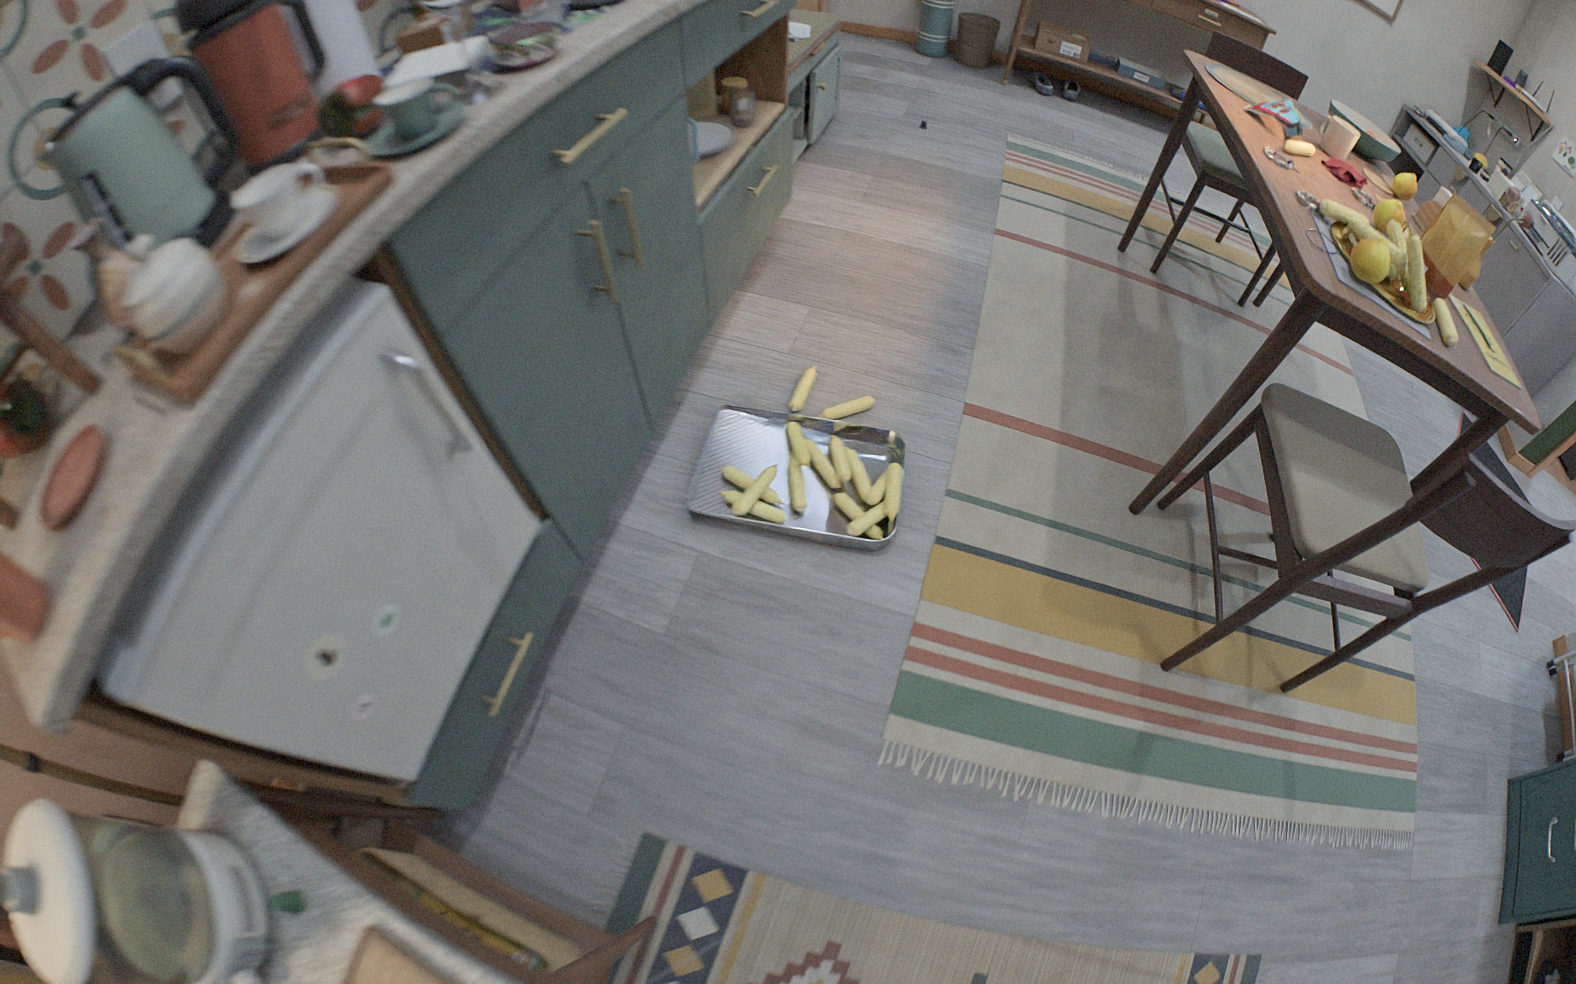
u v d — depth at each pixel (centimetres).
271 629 42.1
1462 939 62.2
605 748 101.8
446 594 69.4
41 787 34.1
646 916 86.2
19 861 14.6
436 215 50.9
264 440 38.2
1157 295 169.8
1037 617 115.7
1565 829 51.7
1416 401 156.5
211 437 32.5
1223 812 92.8
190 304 30.8
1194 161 147.9
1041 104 243.7
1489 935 59.1
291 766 48.4
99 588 23.8
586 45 60.5
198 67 31.1
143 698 28.0
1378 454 83.0
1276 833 89.1
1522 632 105.8
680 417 139.6
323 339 43.0
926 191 192.1
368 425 50.0
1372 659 107.1
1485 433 65.5
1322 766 95.1
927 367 149.1
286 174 37.9
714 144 127.4
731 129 129.7
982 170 202.6
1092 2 222.8
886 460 134.5
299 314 37.9
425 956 37.5
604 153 75.0
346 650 52.8
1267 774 95.9
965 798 98.2
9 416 24.2
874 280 165.7
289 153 48.6
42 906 13.6
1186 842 90.9
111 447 29.2
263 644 41.3
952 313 159.8
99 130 24.7
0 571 17.3
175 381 29.9
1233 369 154.8
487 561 77.1
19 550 23.8
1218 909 82.7
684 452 134.7
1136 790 96.9
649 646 112.1
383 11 64.5
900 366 149.0
